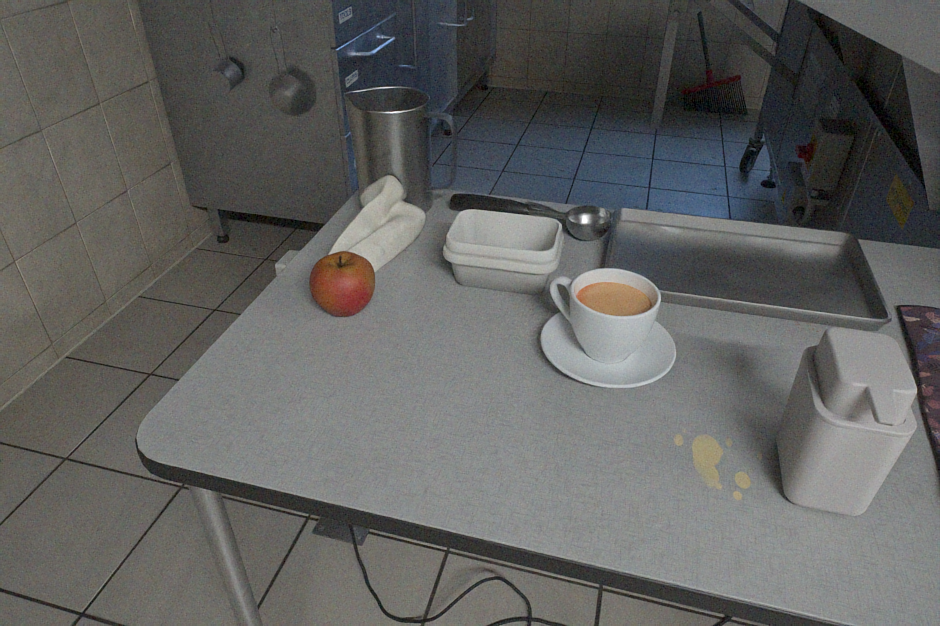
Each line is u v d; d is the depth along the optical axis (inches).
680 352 26.48
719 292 29.77
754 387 24.81
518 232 30.88
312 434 22.86
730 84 129.76
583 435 22.83
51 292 68.38
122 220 76.39
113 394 66.42
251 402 24.14
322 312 28.68
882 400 17.13
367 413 23.69
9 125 61.02
